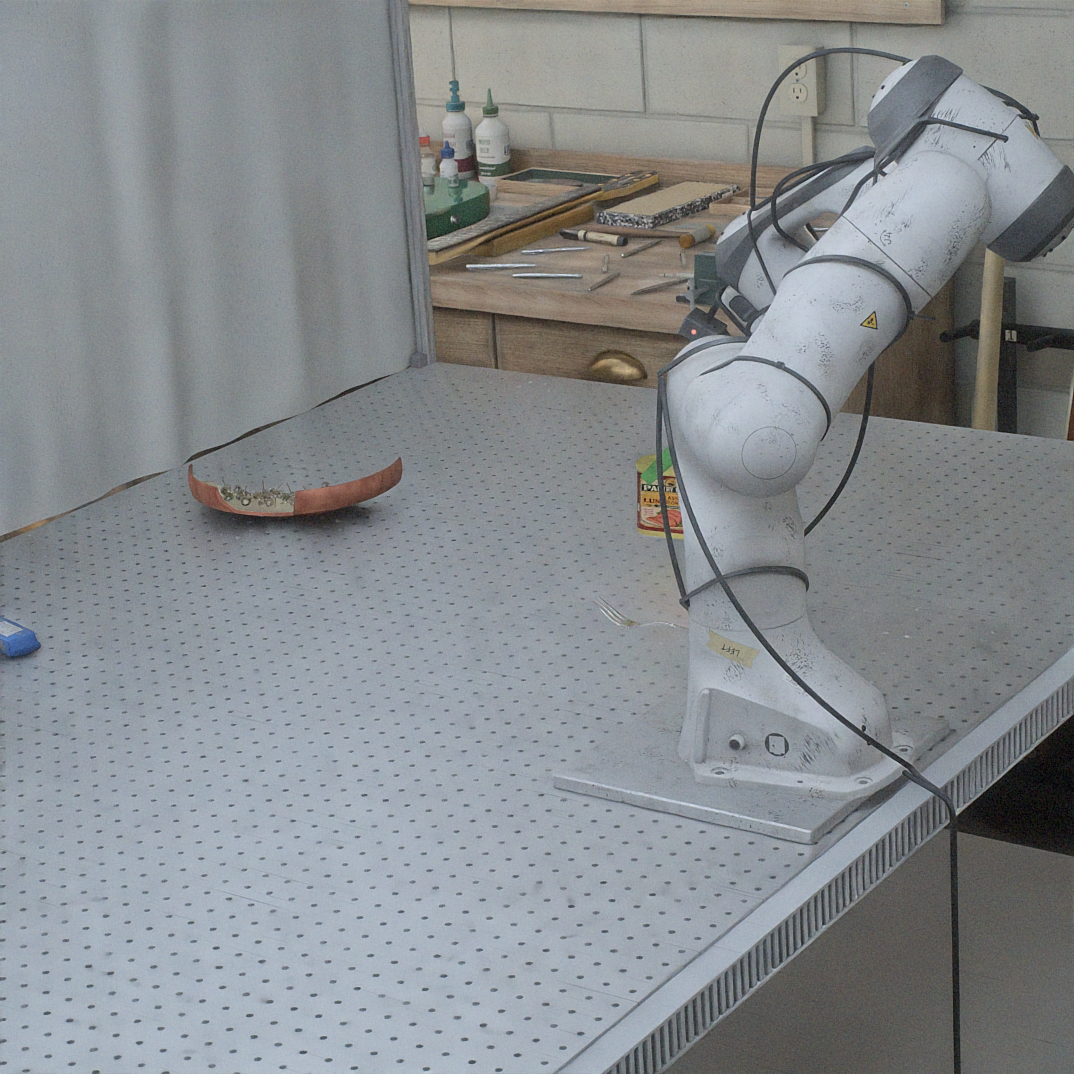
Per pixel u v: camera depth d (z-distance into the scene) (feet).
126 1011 7.132
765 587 8.035
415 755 8.604
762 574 8.020
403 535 10.653
